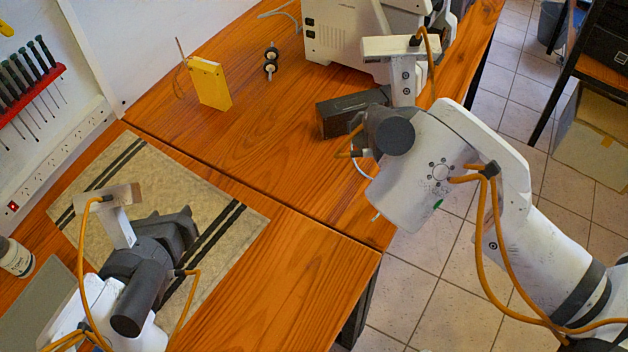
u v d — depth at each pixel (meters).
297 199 0.713
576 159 1.594
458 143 0.307
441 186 0.320
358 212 0.689
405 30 0.751
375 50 0.394
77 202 0.396
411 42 0.382
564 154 1.624
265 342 0.560
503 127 1.828
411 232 0.339
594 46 1.262
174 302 0.599
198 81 0.822
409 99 0.413
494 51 2.224
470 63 0.933
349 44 0.830
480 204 0.294
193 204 0.714
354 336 1.069
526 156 1.710
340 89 0.888
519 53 2.214
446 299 1.340
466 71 0.913
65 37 0.652
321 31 0.845
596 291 0.270
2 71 0.556
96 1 0.678
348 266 0.629
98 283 0.349
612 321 0.241
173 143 0.819
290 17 1.097
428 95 0.862
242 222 0.685
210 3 0.996
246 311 0.591
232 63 0.979
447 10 0.886
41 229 0.701
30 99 0.605
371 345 1.263
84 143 0.821
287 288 0.612
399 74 0.403
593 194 1.553
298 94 0.885
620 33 1.166
